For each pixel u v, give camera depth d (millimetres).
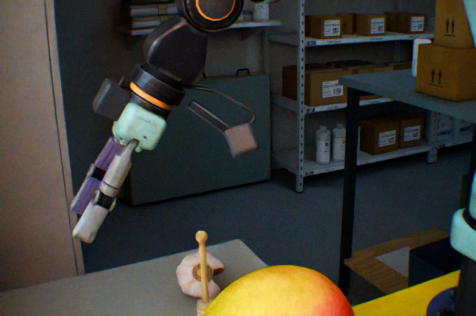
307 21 3217
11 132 1151
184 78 423
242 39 3338
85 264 2515
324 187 3382
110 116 421
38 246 1245
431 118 3655
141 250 2646
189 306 617
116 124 424
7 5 1077
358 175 3567
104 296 638
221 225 2901
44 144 1190
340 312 444
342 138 3391
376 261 2155
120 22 3007
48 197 1226
